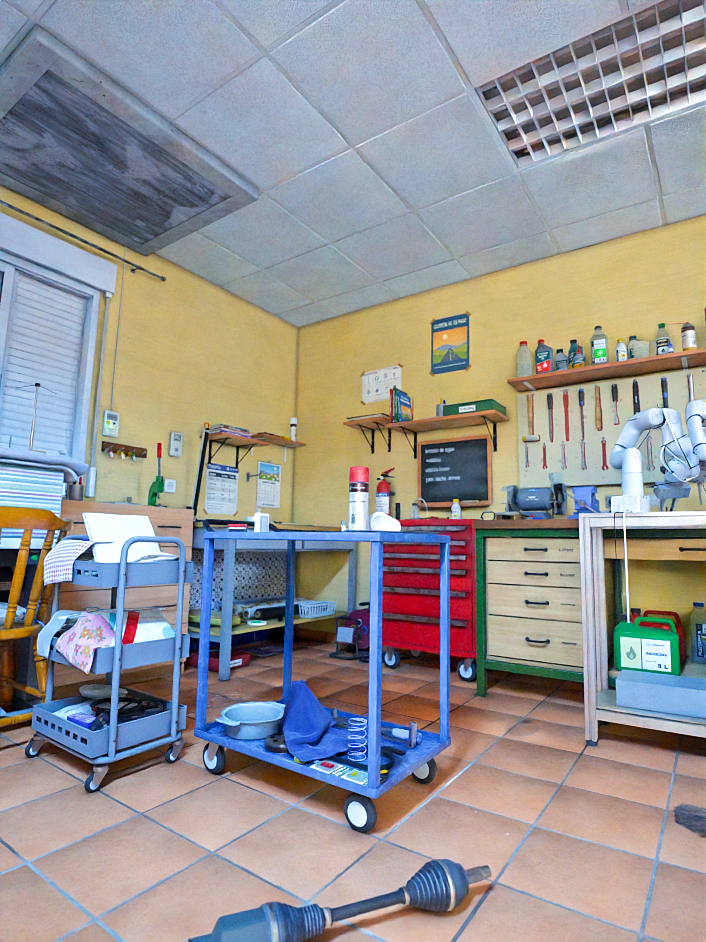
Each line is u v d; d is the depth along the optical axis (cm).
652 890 112.7
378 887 114.2
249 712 186.2
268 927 90.8
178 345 357.2
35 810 142.2
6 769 167.0
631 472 213.8
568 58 207.2
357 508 167.3
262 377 423.4
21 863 118.0
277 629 417.3
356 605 394.1
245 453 402.8
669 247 300.1
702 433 200.8
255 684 280.0
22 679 218.9
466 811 148.6
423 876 106.5
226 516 383.1
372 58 200.1
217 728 177.9
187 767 174.4
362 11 181.3
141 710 181.5
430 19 184.3
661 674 209.6
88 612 184.8
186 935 98.0
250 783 164.1
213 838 132.3
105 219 298.6
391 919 104.0
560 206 288.3
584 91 213.8
